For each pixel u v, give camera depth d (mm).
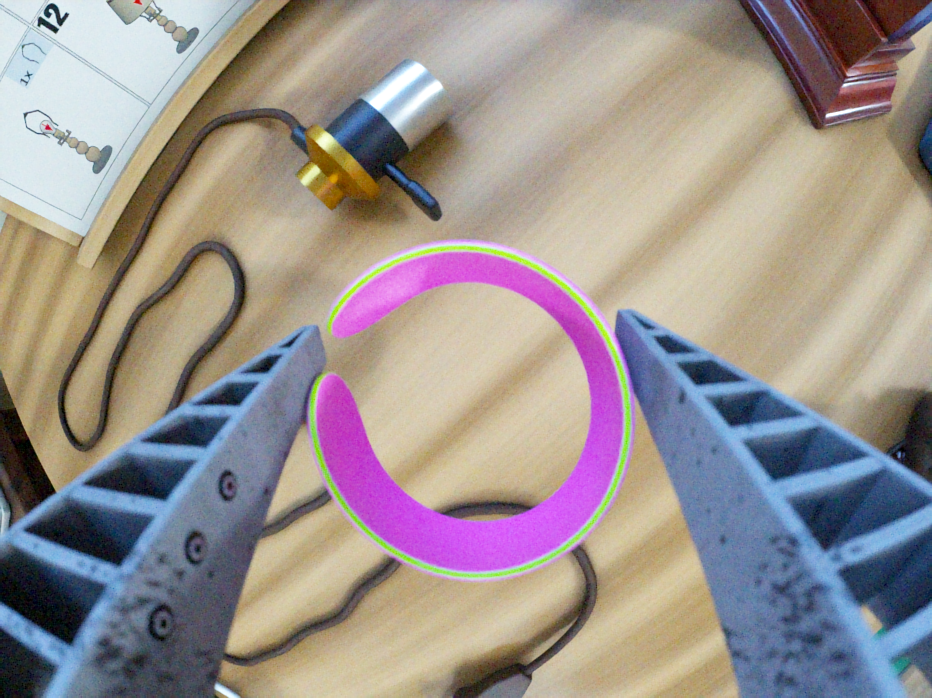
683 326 155
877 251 137
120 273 191
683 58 147
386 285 99
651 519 161
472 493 171
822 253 143
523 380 166
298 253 177
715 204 150
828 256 142
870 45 93
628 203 156
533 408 166
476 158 163
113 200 171
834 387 145
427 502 174
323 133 132
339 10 168
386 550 78
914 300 134
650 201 154
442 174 166
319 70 171
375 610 182
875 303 139
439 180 166
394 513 98
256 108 177
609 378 94
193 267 186
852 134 135
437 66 163
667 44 147
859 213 138
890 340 138
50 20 97
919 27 73
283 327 180
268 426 70
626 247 157
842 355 144
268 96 176
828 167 139
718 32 143
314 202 175
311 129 135
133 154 169
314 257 176
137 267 193
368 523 81
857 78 114
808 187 142
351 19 168
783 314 148
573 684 170
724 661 157
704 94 147
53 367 213
